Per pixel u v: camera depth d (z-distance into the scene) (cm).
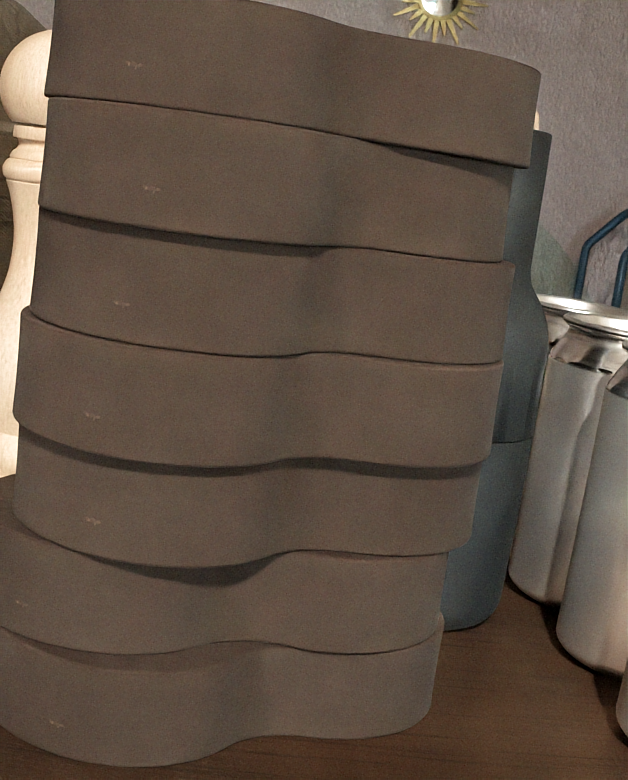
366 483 34.9
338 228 32.3
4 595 33.2
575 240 359.4
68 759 32.4
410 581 35.7
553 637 47.1
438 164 33.3
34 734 32.7
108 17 29.1
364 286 33.3
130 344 30.1
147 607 32.8
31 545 32.5
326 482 34.7
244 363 30.8
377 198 33.0
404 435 33.9
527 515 50.8
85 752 32.3
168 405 30.3
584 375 48.0
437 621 38.2
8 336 43.3
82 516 31.7
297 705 35.7
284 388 32.2
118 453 30.4
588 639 43.3
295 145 29.7
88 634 32.5
